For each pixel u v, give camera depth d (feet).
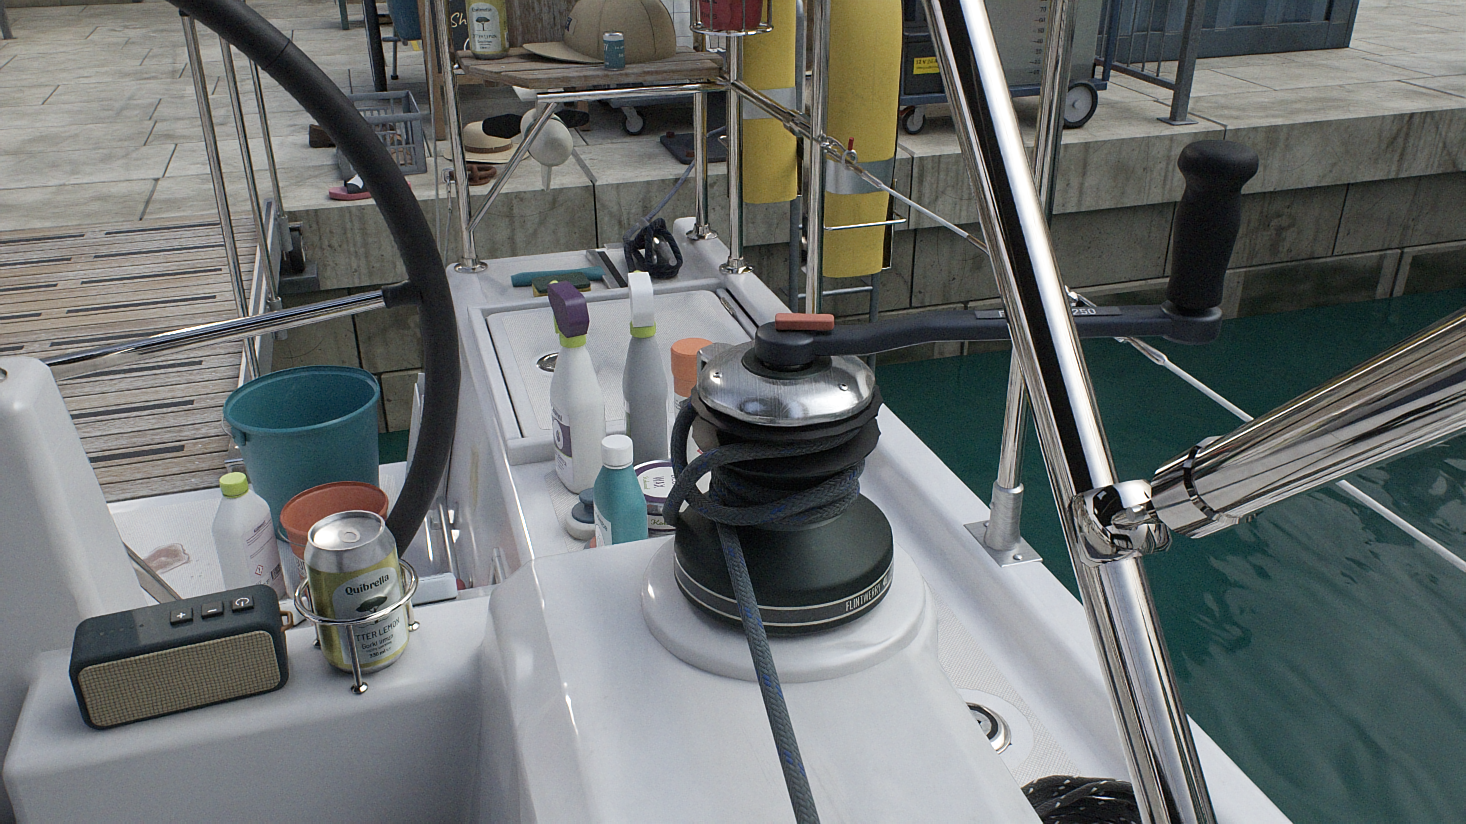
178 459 8.246
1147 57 20.333
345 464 7.108
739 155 6.787
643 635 2.752
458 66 7.017
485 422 5.786
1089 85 16.094
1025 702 3.925
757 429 2.488
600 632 2.763
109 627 2.897
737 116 6.683
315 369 7.598
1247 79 19.092
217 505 7.697
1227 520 1.449
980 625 4.290
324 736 2.988
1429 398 1.035
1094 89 16.141
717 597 2.646
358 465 7.194
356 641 2.994
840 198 5.885
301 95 3.240
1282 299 18.225
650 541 3.103
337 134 3.320
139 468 8.137
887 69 5.615
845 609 2.639
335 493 6.911
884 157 5.819
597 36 6.645
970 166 1.918
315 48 21.801
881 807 2.238
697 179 7.484
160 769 2.893
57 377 3.461
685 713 2.501
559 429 5.039
